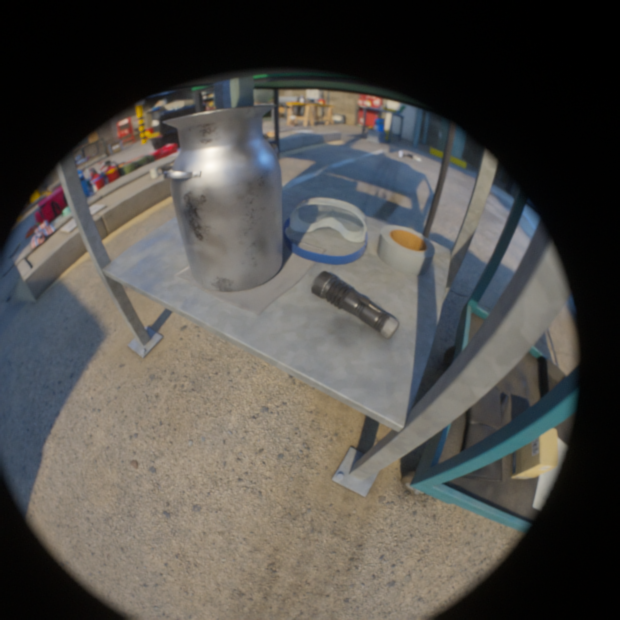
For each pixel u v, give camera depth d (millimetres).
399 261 453
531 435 158
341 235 536
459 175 2479
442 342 776
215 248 353
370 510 524
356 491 546
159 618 349
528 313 113
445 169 726
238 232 335
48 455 563
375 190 1486
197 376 719
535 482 326
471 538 441
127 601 362
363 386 341
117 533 474
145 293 452
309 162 1846
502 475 355
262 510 534
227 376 718
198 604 392
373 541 482
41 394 678
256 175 277
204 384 706
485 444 229
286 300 423
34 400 663
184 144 240
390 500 533
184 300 430
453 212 1434
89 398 677
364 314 374
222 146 240
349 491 553
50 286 1023
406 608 361
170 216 1273
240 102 568
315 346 375
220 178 264
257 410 666
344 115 4831
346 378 348
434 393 246
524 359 500
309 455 603
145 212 1354
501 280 1004
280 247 420
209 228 324
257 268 401
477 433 391
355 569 446
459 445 401
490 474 342
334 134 2576
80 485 531
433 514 500
